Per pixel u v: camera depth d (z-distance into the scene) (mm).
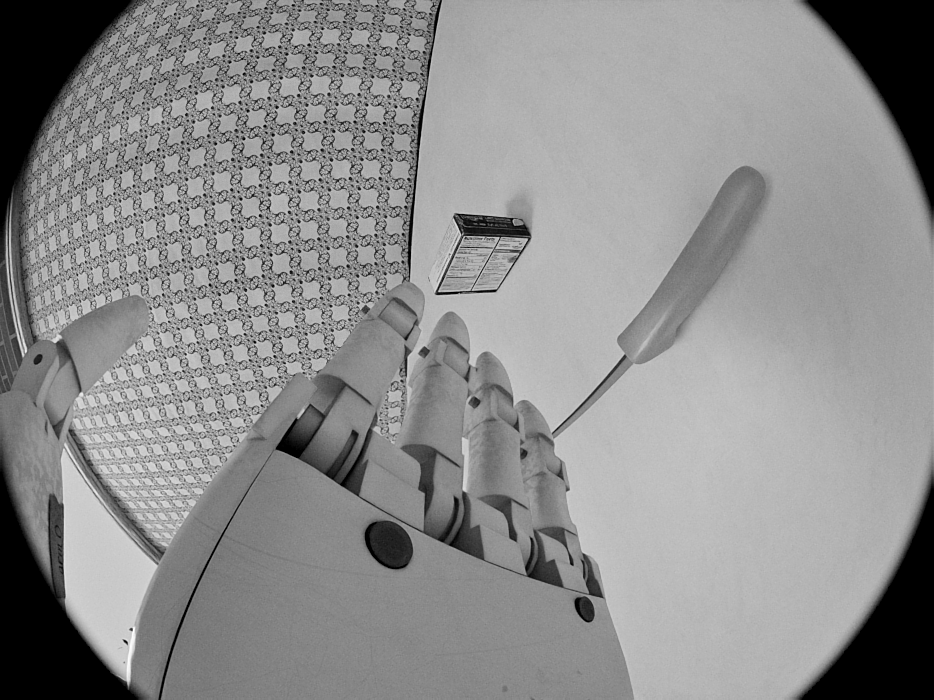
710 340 154
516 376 343
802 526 84
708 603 134
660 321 151
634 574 209
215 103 280
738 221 103
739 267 129
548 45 199
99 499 322
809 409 94
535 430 100
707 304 153
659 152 156
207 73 232
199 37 170
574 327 259
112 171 204
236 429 561
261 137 360
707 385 159
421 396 71
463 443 490
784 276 104
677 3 78
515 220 288
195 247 386
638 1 103
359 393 51
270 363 546
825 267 78
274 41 266
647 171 169
